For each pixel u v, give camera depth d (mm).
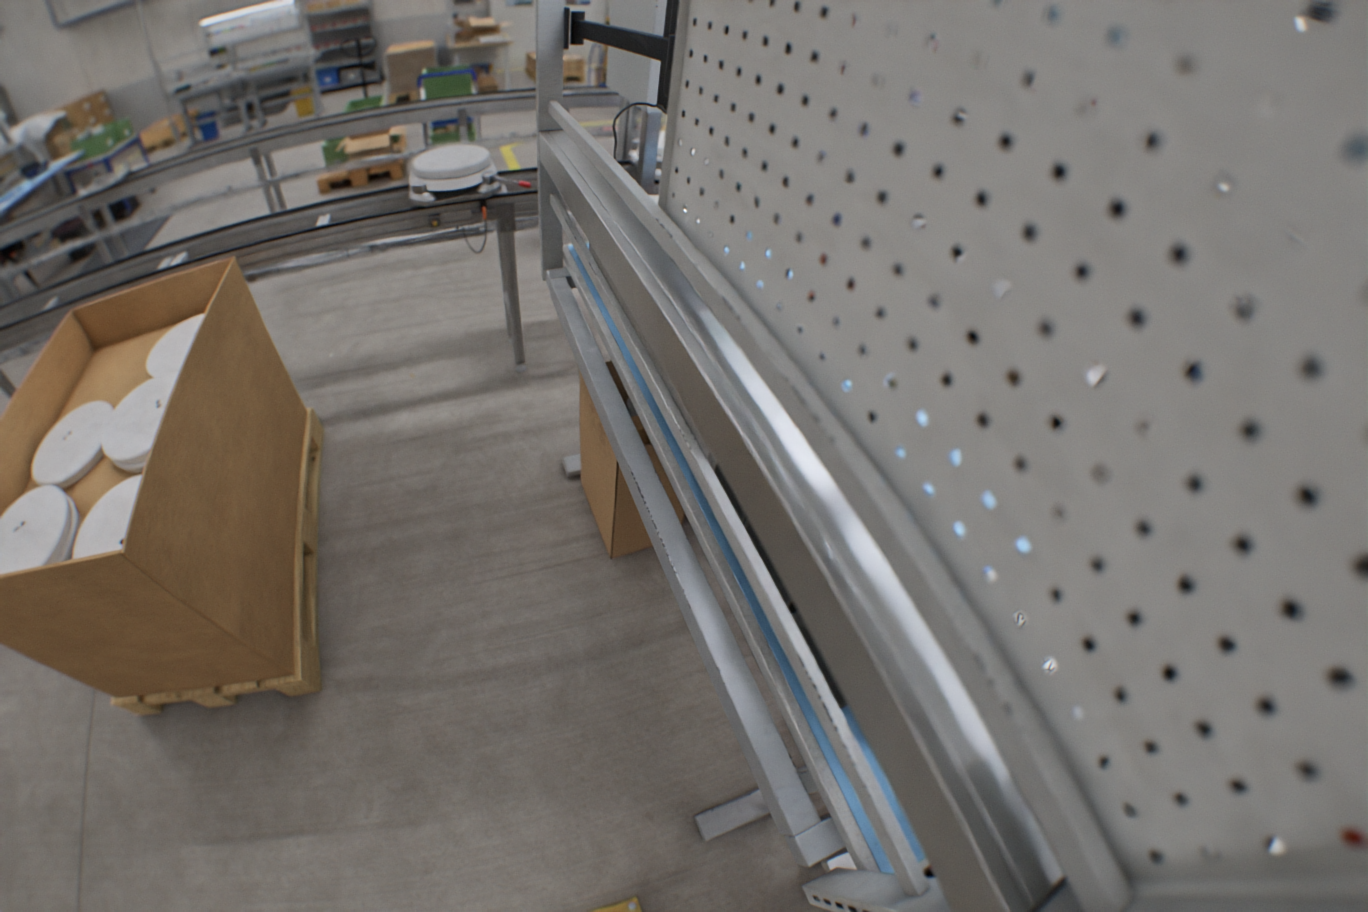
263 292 2783
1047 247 213
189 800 993
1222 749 131
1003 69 200
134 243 3299
